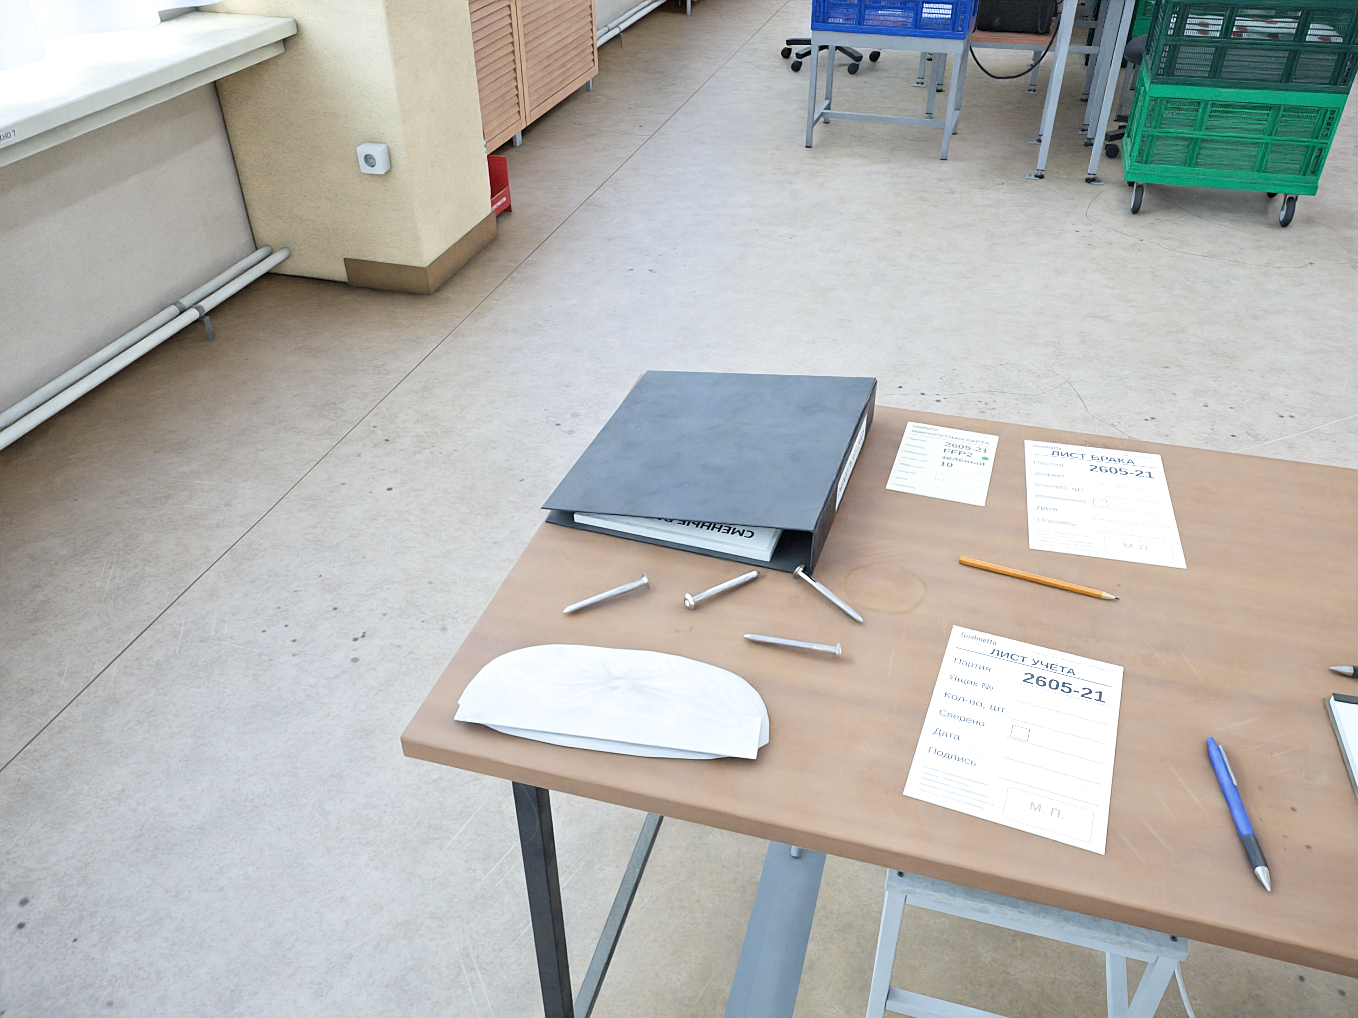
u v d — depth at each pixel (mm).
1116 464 1214
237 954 1554
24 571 2264
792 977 1517
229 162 3285
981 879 789
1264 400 2822
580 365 2993
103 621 2136
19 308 2648
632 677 924
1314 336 3116
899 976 1522
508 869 1666
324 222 3331
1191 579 1051
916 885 1178
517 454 2624
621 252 3643
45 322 2728
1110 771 856
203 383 2915
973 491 1172
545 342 3107
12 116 2216
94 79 2451
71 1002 1498
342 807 1764
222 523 2399
